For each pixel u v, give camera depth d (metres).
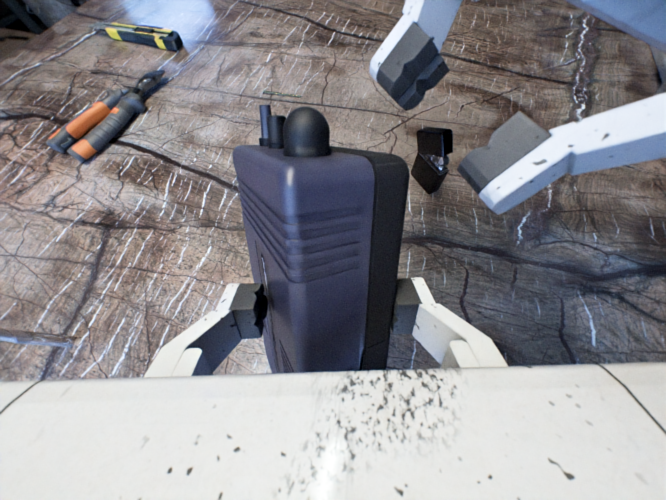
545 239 0.261
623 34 0.407
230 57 0.427
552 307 0.232
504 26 0.431
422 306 0.094
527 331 0.224
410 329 0.104
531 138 0.056
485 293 0.240
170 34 0.439
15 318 0.250
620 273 0.243
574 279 0.242
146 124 0.364
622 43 0.397
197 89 0.394
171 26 0.480
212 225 0.286
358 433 0.054
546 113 0.339
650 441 0.051
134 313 0.247
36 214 0.304
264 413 0.057
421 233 0.270
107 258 0.274
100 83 0.412
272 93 0.377
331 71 0.399
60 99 0.398
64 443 0.054
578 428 0.053
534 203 0.280
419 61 0.077
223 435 0.054
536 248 0.257
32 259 0.277
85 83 0.413
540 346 0.219
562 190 0.286
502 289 0.241
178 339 0.084
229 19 0.482
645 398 0.058
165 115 0.371
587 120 0.050
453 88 0.369
